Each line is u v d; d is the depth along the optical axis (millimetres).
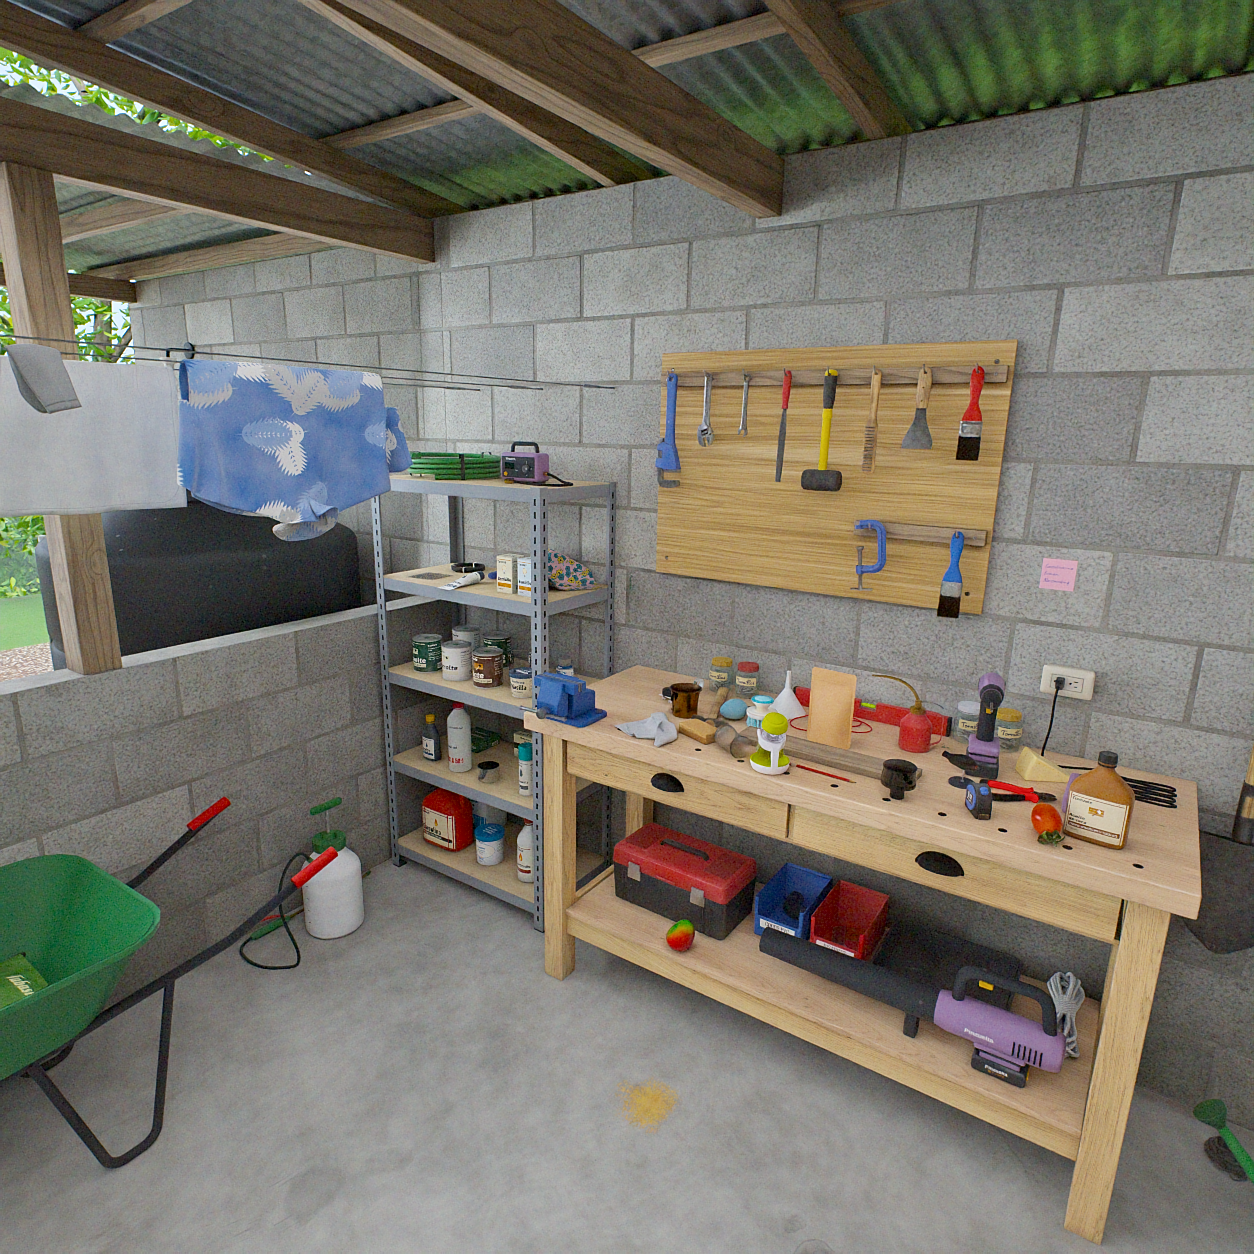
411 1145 1929
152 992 1870
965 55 1867
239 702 2552
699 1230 1738
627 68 1572
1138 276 1806
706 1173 1871
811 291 2215
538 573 2438
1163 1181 1872
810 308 2226
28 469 1816
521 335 2800
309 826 2847
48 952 2007
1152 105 1734
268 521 2899
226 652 2488
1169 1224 1770
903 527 2149
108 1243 1687
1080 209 1841
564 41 1418
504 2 1292
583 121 1557
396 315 3119
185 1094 2062
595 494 2609
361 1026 2306
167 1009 1892
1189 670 1896
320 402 2063
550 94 1433
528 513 2939
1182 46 1798
